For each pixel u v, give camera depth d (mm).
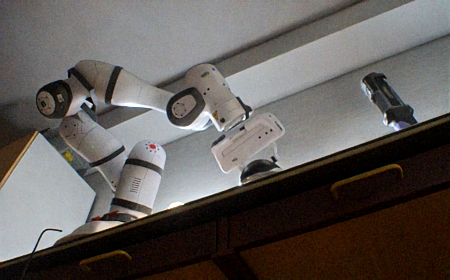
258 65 2057
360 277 610
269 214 566
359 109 1786
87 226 745
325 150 1678
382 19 1878
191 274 600
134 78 976
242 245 547
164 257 596
